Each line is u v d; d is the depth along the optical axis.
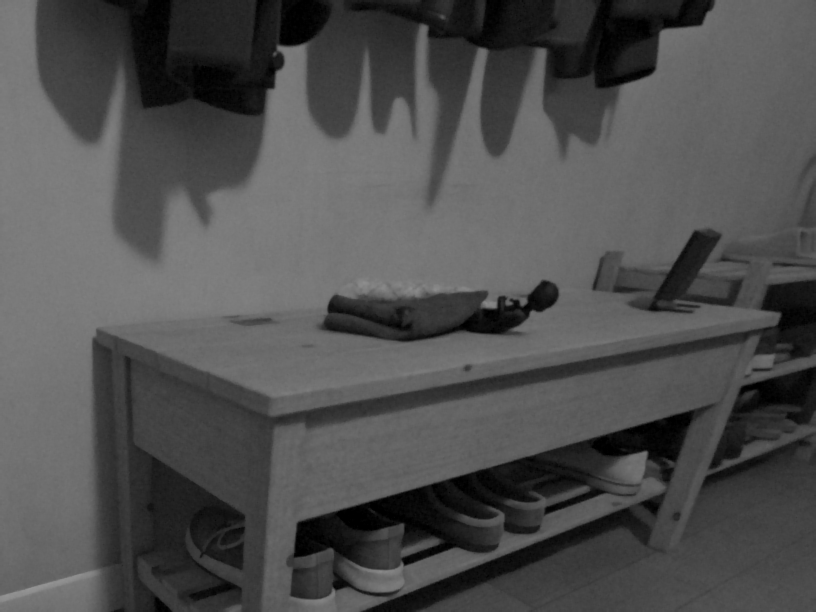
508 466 1.377
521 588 1.183
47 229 0.809
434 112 1.050
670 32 1.273
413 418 0.741
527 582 1.202
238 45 0.659
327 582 0.827
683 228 1.576
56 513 0.973
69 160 0.791
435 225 1.147
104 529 1.030
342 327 0.869
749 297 1.235
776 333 1.411
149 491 0.969
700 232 1.020
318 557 0.809
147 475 0.956
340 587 1.175
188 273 0.933
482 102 1.094
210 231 0.925
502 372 0.763
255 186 0.935
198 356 0.730
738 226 1.713
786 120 1.631
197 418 0.756
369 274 1.112
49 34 0.729
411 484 0.787
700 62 1.359
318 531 0.978
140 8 0.662
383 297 0.936
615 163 1.342
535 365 0.793
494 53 1.067
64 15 0.729
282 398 0.601
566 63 1.100
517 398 0.834
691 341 1.024
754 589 1.195
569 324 0.970
